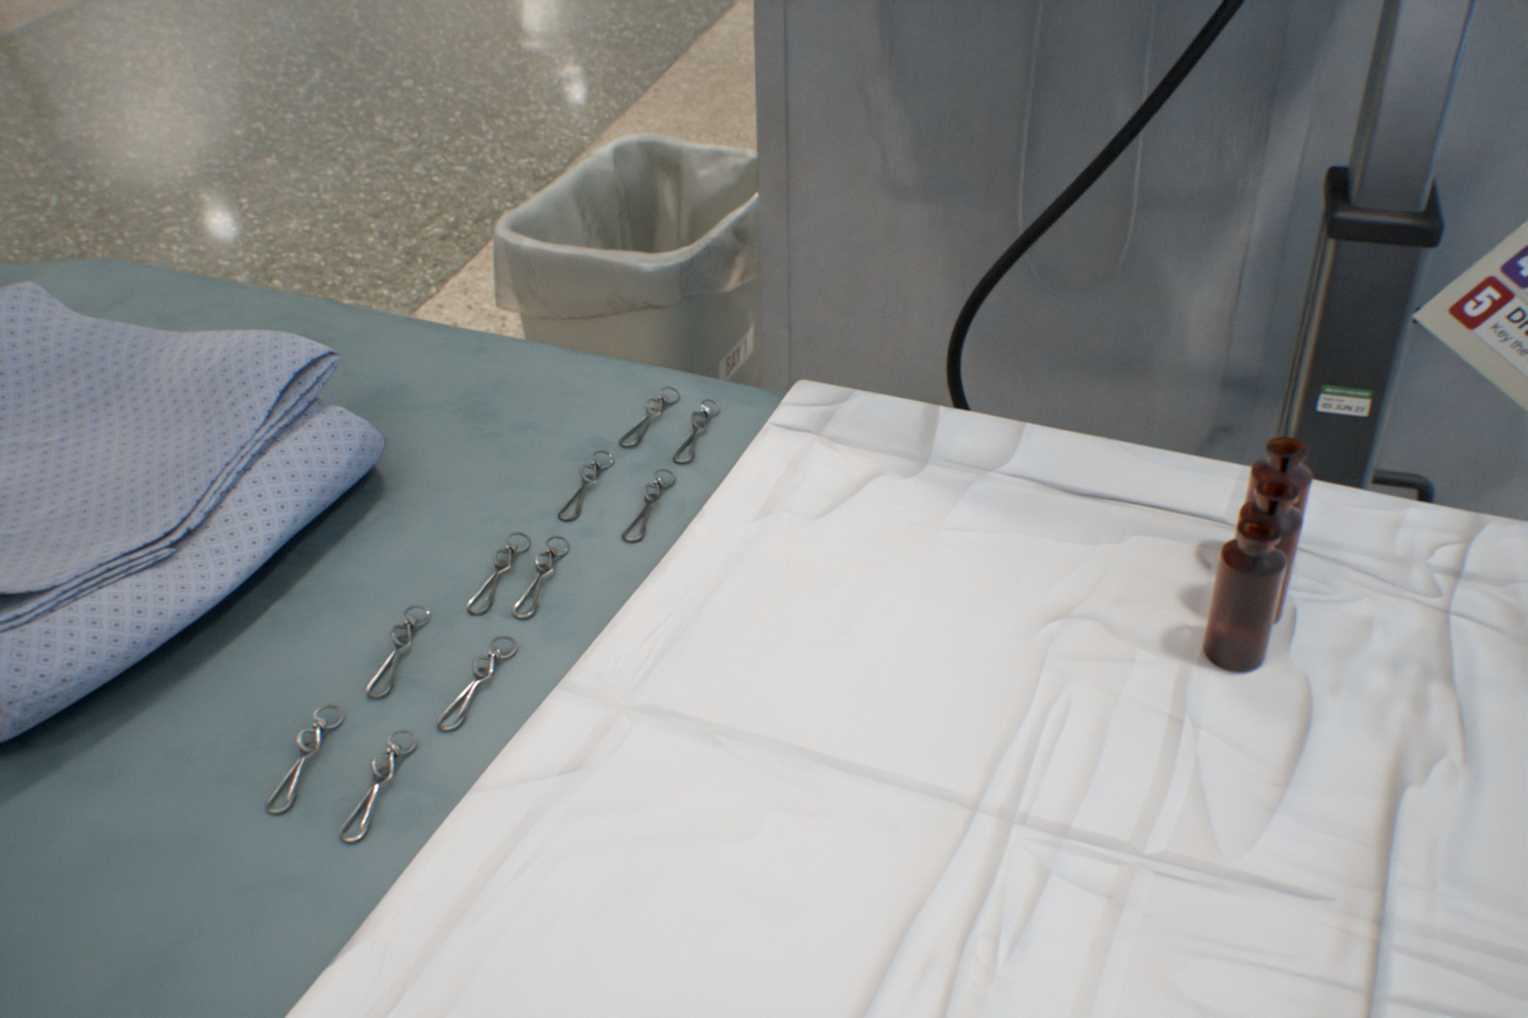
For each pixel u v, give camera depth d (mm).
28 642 686
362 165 3040
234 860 636
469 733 698
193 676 736
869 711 701
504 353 1001
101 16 3945
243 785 673
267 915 611
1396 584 770
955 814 646
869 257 1768
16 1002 579
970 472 865
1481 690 703
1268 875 614
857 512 835
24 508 820
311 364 853
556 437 912
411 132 3188
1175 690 708
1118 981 573
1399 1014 558
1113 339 1696
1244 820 639
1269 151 1510
